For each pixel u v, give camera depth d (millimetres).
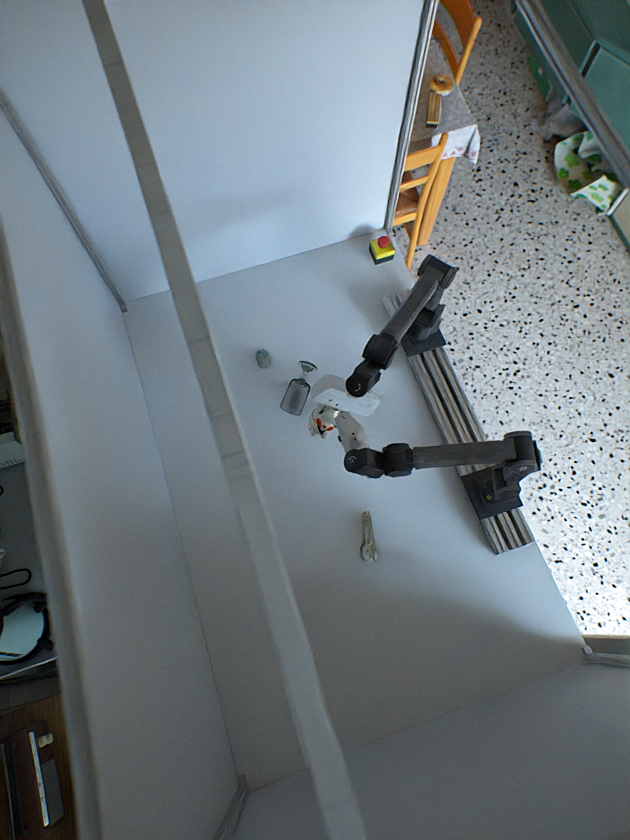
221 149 1551
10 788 1459
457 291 3007
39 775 1485
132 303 1997
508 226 3141
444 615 1642
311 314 1980
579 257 3070
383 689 1579
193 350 812
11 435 1662
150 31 1233
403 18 1393
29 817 1439
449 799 943
